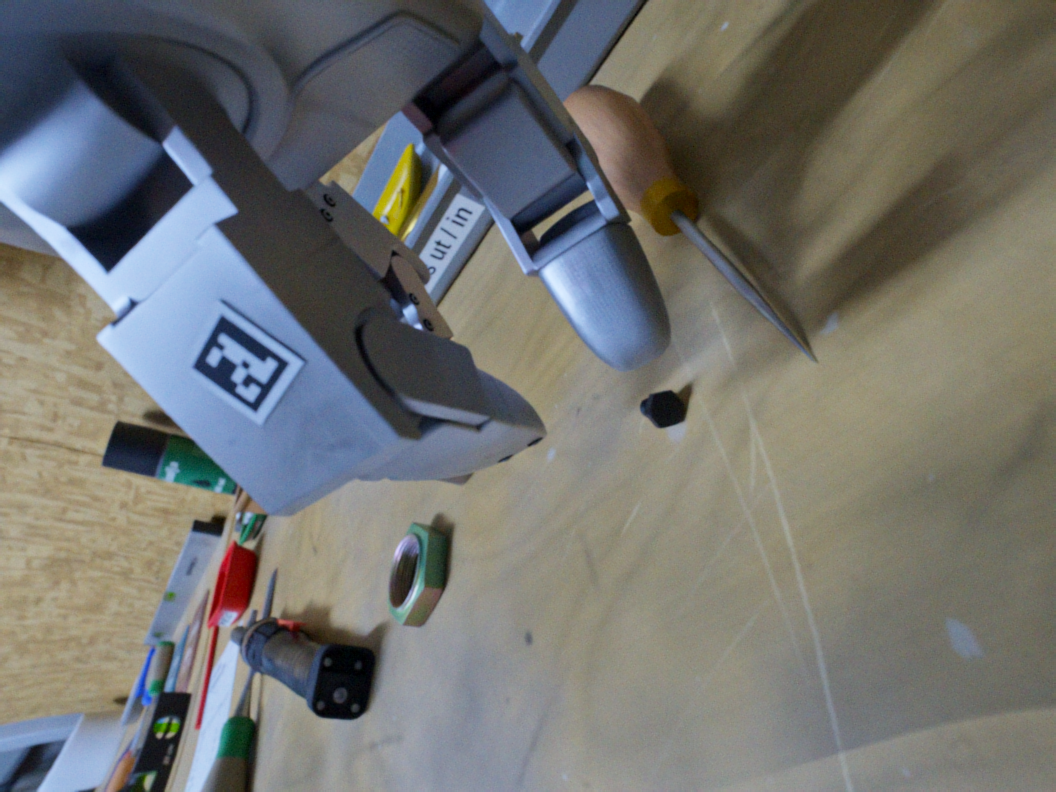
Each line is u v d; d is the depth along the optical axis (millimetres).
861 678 110
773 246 163
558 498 211
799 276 152
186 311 74
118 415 833
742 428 153
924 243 126
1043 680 90
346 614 362
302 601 456
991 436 104
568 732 172
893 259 131
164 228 75
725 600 141
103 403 812
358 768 283
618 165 198
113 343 77
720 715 133
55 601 1227
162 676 1169
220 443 83
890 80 145
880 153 142
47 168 72
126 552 1113
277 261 75
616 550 178
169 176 78
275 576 560
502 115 122
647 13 269
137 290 80
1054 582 91
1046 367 100
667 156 199
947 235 122
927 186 129
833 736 111
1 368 746
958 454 108
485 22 118
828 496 128
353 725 304
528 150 128
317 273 81
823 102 162
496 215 146
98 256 79
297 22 80
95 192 74
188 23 68
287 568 531
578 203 268
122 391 799
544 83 139
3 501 952
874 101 148
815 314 145
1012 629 94
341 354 77
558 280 142
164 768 759
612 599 173
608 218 138
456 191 328
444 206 333
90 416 828
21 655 1395
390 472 104
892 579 111
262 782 410
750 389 154
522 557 219
